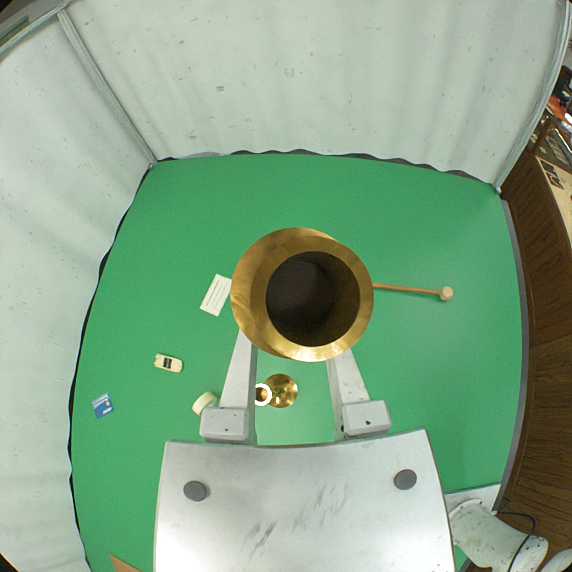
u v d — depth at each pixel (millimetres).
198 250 650
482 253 550
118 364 567
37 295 449
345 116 577
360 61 421
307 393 500
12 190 321
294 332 84
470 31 242
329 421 474
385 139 617
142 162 779
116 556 328
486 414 419
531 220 1108
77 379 564
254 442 86
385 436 63
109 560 312
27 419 357
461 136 518
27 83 218
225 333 565
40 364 444
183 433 493
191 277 625
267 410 496
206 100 572
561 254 829
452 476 381
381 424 74
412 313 527
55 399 489
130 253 683
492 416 413
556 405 682
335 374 99
